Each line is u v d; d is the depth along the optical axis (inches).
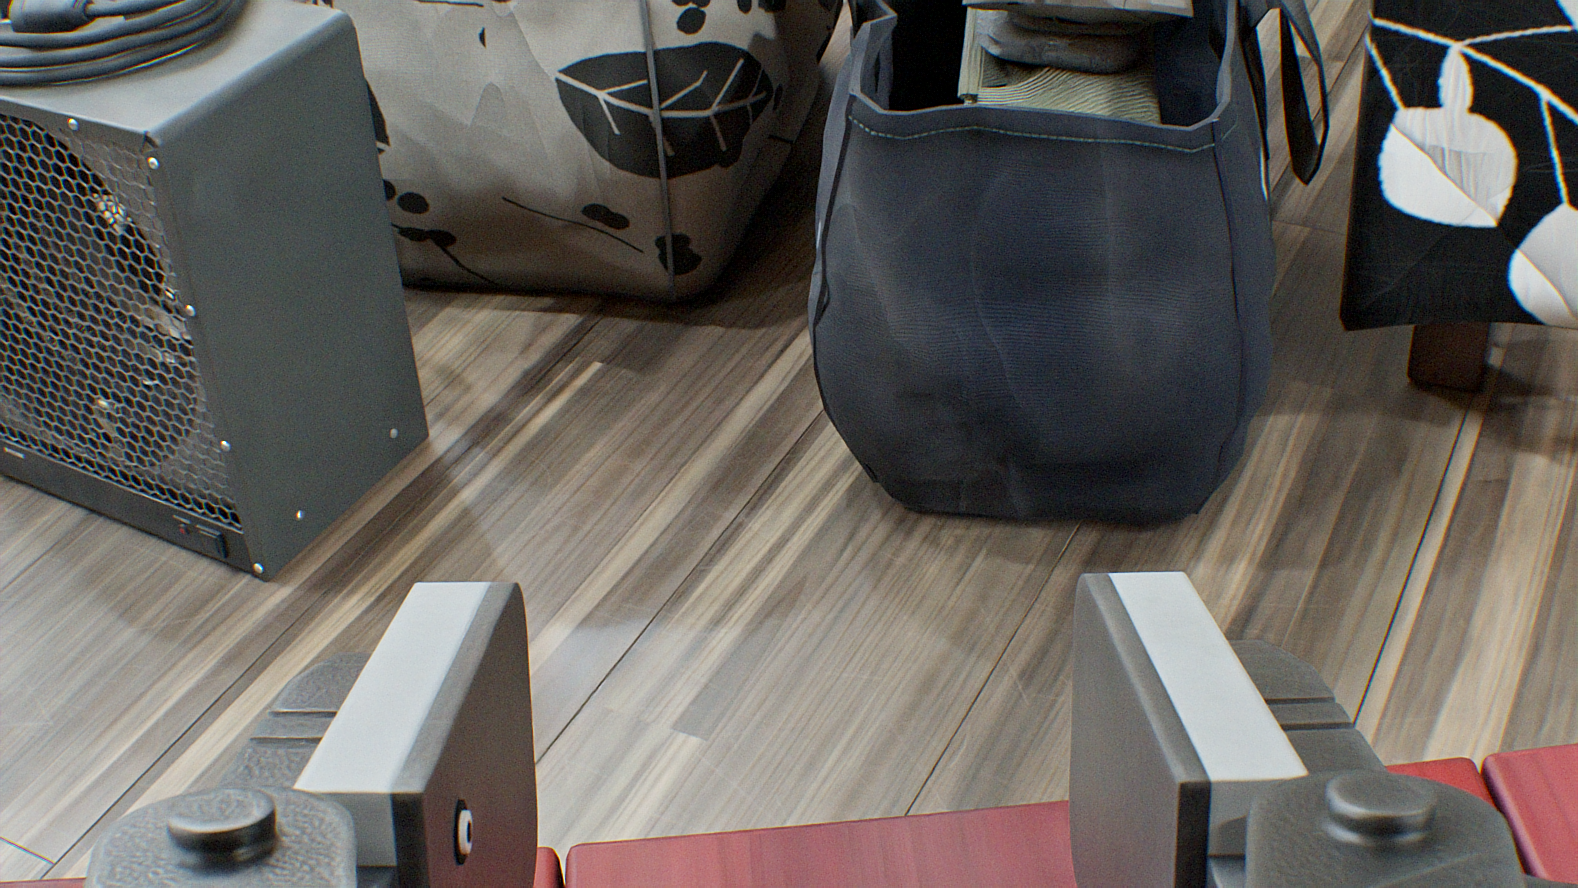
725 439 48.33
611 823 38.20
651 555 44.85
